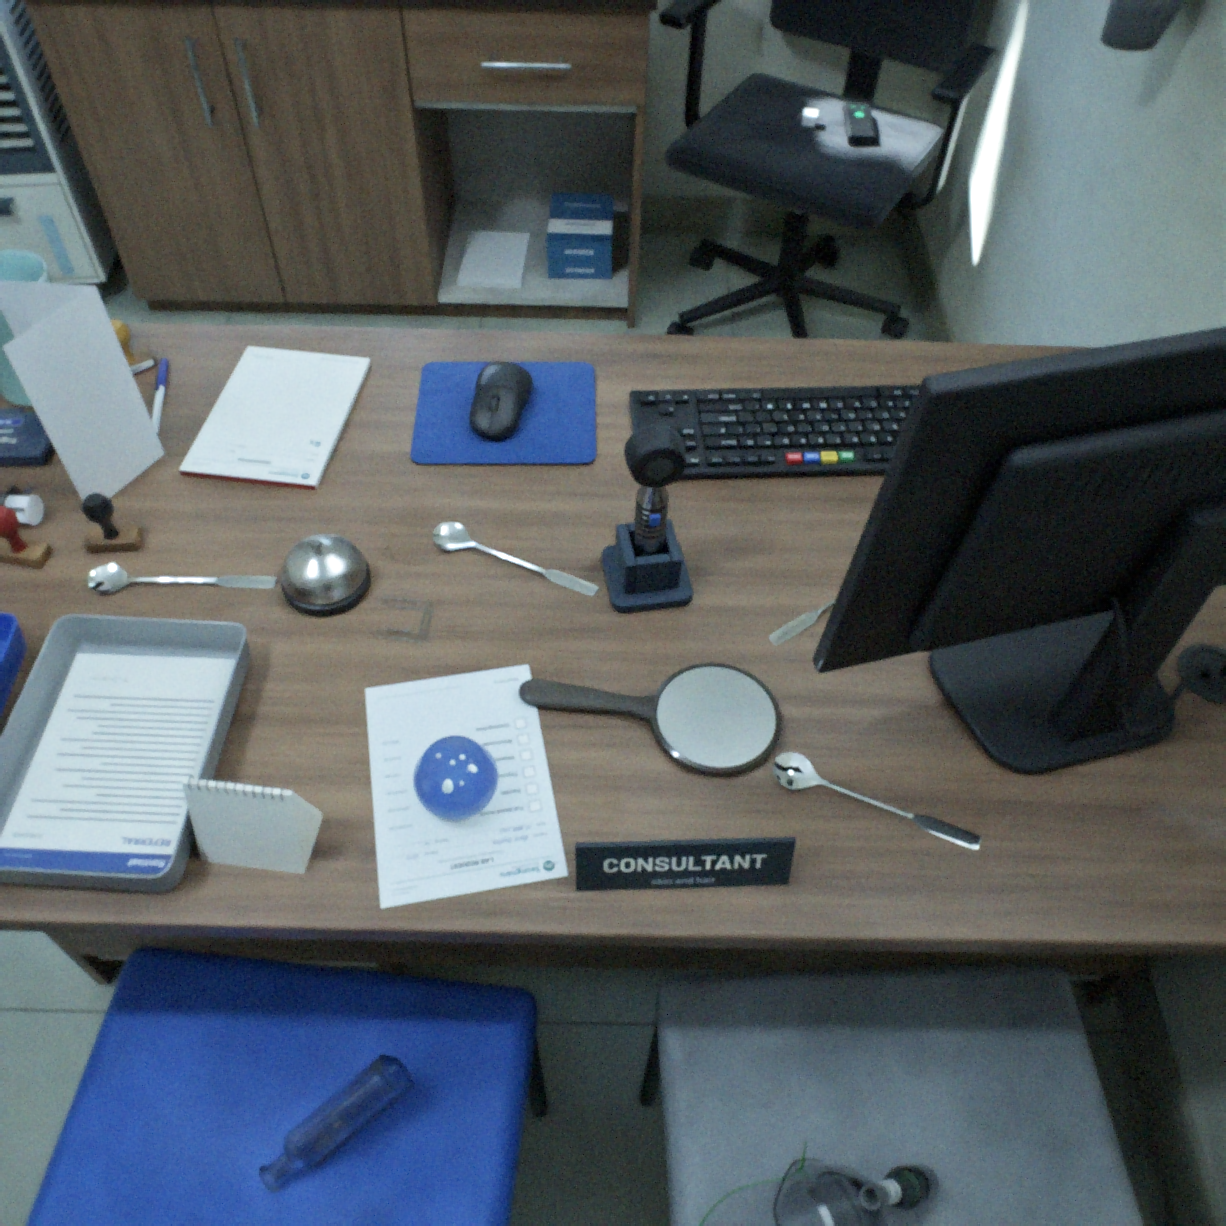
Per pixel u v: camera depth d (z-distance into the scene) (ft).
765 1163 3.235
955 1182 3.210
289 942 4.511
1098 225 5.463
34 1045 4.808
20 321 3.306
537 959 4.625
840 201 6.642
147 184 7.237
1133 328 5.080
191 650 3.175
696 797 2.916
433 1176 3.194
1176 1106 4.480
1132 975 4.705
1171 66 4.763
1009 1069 3.420
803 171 6.802
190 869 2.753
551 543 3.490
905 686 3.161
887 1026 3.499
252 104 6.650
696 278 8.641
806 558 3.471
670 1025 3.500
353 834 2.825
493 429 3.727
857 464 3.695
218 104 6.795
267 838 2.686
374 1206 3.140
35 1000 4.934
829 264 8.710
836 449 3.740
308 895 2.716
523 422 3.837
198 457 3.673
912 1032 3.489
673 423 3.808
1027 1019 3.521
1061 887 2.770
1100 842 2.853
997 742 2.991
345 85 6.693
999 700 3.081
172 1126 3.264
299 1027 3.459
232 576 3.364
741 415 3.813
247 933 2.697
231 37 6.465
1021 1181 3.215
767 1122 3.308
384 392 3.945
